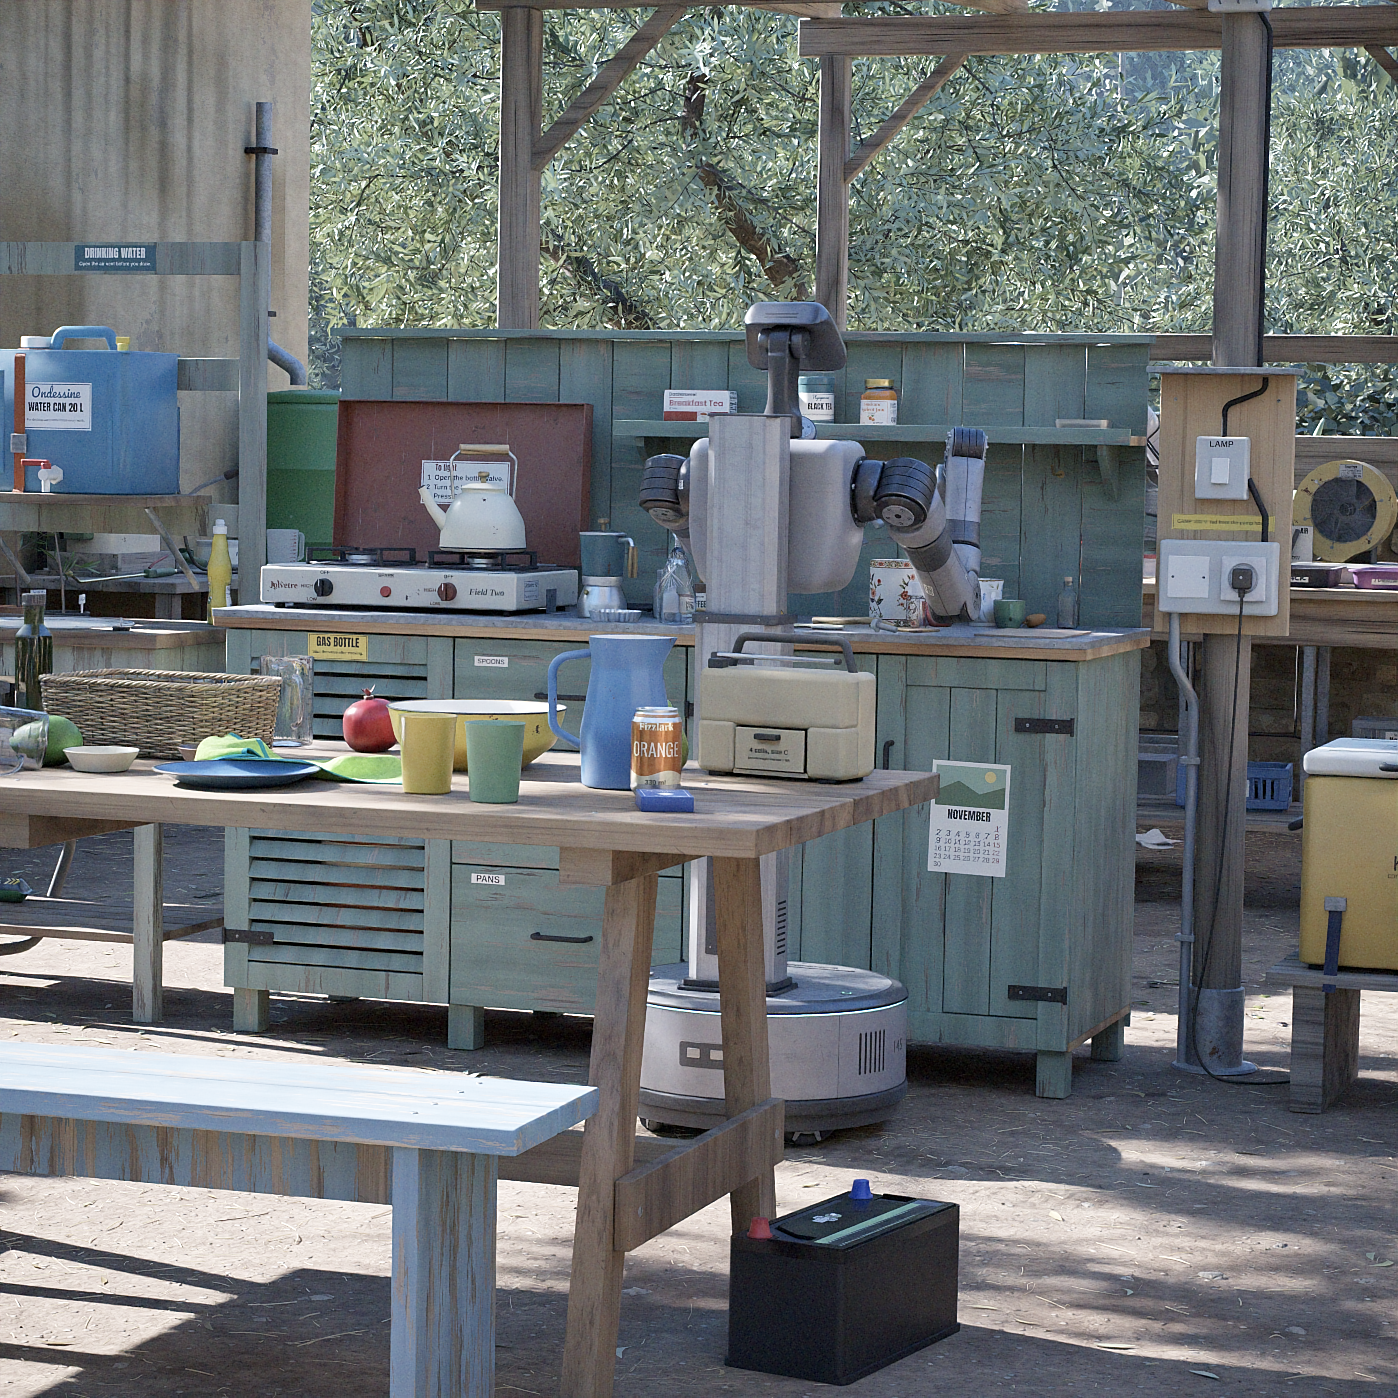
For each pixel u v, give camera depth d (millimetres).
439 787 4597
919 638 6634
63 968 8021
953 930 6671
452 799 4538
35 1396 4494
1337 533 11453
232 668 7136
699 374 7321
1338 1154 6184
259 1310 4950
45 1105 4144
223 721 4994
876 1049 6185
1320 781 6533
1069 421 6962
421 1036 7207
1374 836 6504
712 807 4500
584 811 4424
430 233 23911
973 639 6599
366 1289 5086
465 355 7494
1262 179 6858
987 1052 7150
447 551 7165
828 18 12183
